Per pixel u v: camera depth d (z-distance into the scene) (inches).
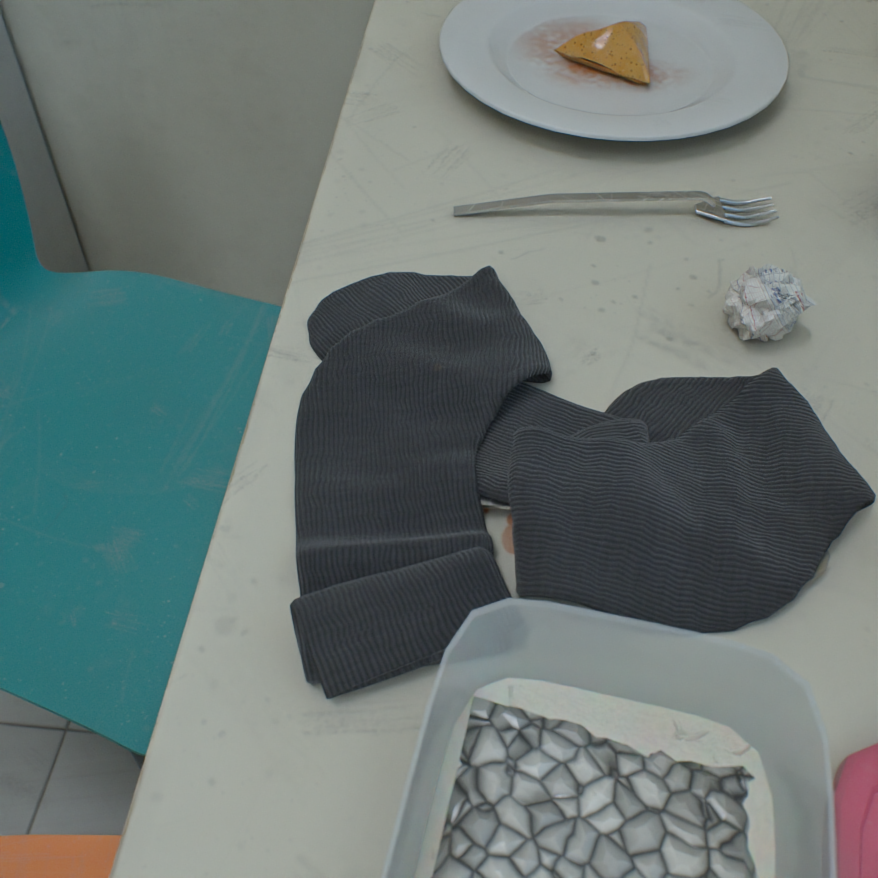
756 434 17.42
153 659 27.05
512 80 25.42
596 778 12.70
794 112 25.31
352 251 21.33
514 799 12.47
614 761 12.95
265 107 47.44
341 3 43.09
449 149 24.00
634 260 21.23
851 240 21.78
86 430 33.32
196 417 33.50
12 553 29.79
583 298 20.38
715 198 22.38
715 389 18.50
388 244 21.51
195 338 35.82
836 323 19.95
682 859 11.90
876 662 14.89
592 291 20.53
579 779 12.70
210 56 45.66
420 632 14.50
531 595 15.03
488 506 16.30
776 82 24.68
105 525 30.51
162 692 26.38
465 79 24.60
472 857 11.94
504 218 22.18
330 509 16.44
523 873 11.77
